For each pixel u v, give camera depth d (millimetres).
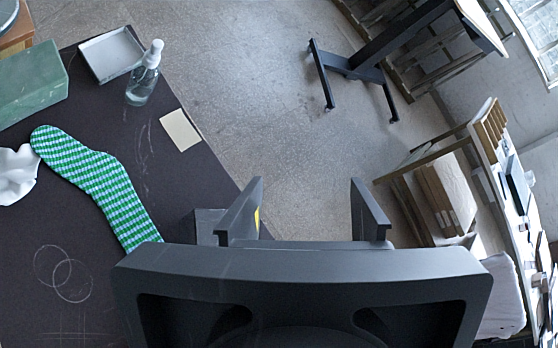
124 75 548
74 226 426
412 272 73
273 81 1832
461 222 1771
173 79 1495
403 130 2401
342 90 2145
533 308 1314
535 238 1552
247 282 74
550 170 2218
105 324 400
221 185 583
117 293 79
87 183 453
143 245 91
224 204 574
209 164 584
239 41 1805
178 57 1550
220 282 74
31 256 372
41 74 402
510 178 1424
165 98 579
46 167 426
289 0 2226
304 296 73
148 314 85
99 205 454
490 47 1531
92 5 1369
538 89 2124
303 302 73
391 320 87
